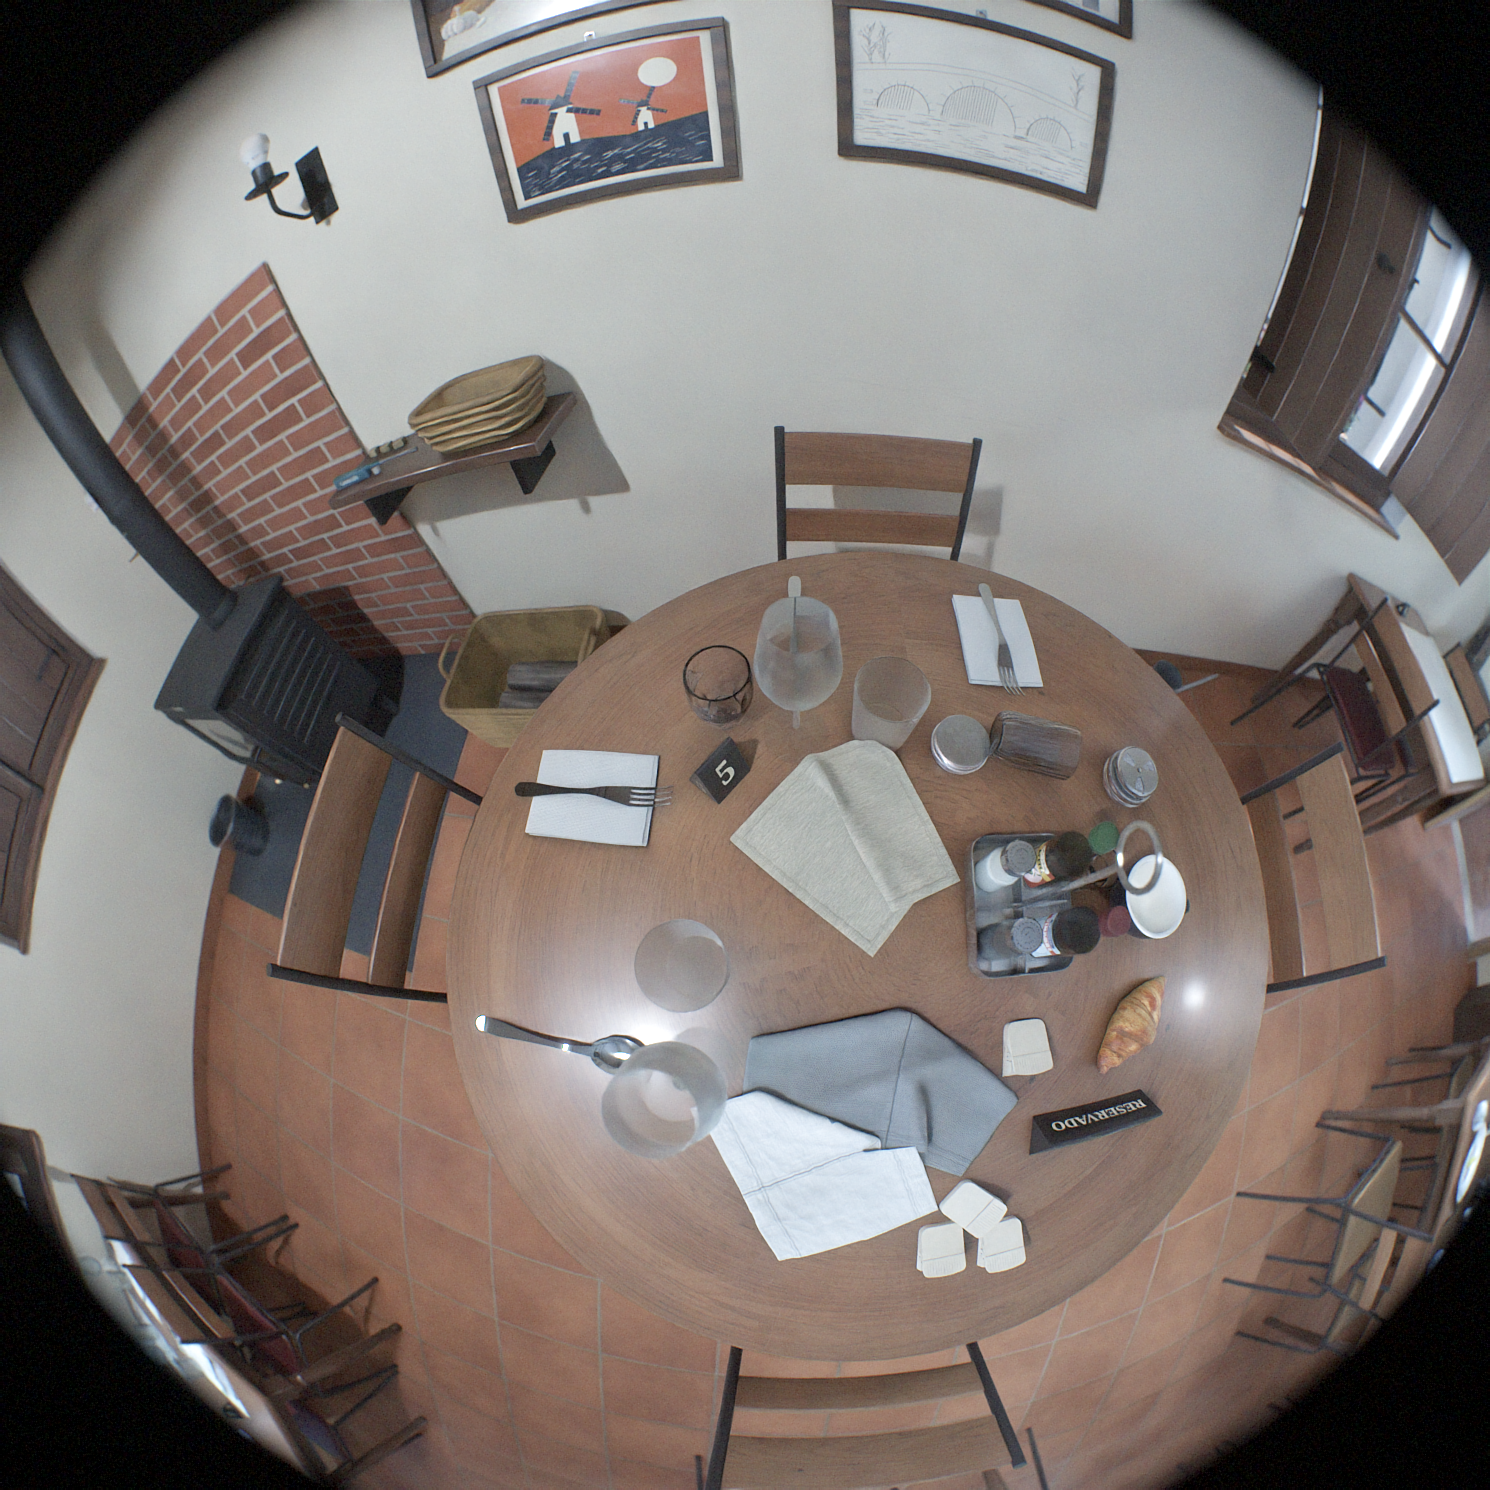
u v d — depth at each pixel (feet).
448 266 1.723
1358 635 2.262
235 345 1.518
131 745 2.682
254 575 3.906
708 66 0.795
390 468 2.545
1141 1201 0.888
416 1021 3.503
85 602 1.773
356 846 1.703
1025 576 3.960
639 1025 1.443
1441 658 1.691
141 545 1.752
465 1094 3.198
